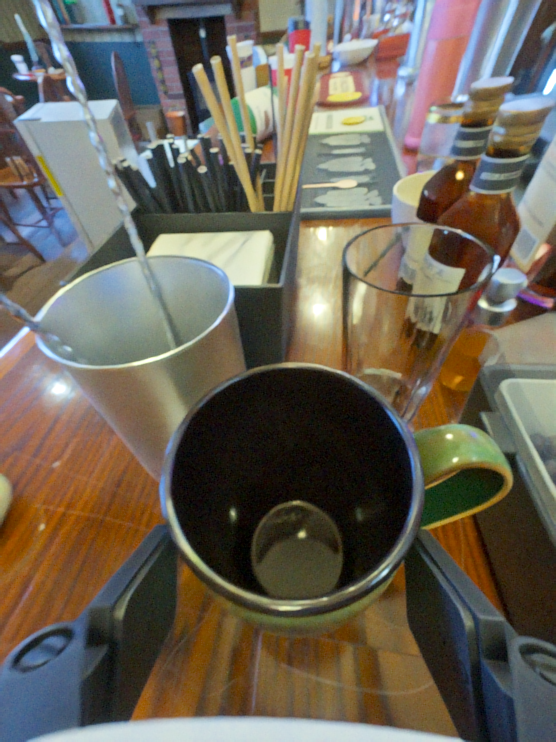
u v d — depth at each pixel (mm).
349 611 94
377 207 503
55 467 258
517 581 165
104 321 210
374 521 158
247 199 324
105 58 5048
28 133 1945
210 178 353
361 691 166
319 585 186
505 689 71
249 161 301
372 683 168
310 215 517
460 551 201
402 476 123
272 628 100
